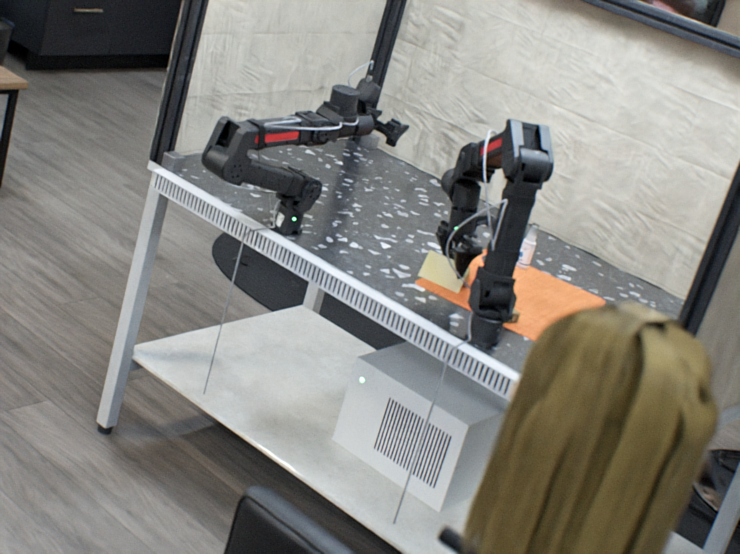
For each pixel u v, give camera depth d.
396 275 2.902
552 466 1.388
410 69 3.675
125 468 3.337
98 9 6.362
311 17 3.454
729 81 3.078
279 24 3.365
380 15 3.662
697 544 3.665
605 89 3.288
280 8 3.343
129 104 6.201
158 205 3.235
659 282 3.251
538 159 2.572
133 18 6.545
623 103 3.256
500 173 3.518
